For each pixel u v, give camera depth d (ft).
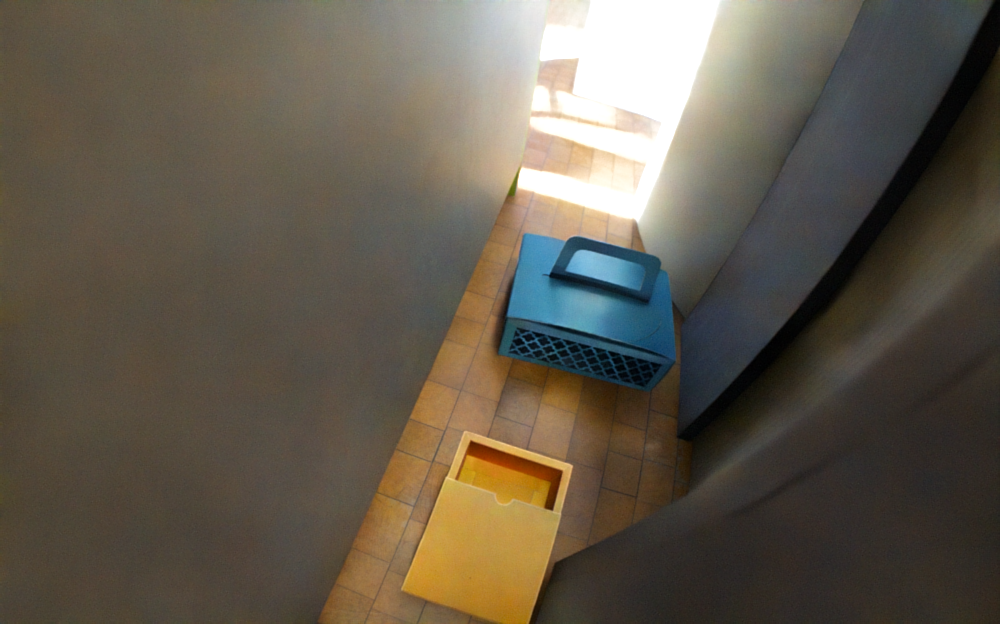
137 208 0.273
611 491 1.743
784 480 0.473
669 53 3.255
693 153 1.973
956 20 0.388
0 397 0.195
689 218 2.102
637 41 3.304
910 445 0.266
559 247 2.141
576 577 1.237
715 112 1.716
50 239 0.208
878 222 0.798
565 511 1.697
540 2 1.586
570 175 3.072
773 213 1.401
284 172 0.442
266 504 0.650
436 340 1.691
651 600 0.715
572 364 2.033
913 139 0.609
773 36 1.199
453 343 2.167
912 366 0.287
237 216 0.394
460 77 0.906
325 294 0.647
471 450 1.782
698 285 2.142
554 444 1.872
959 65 0.416
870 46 0.739
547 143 3.339
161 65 0.238
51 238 0.209
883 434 0.310
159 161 0.276
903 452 0.273
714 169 1.820
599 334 1.818
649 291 1.891
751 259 1.549
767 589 0.412
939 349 0.252
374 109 0.584
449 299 1.684
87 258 0.243
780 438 0.518
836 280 0.990
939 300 0.259
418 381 1.598
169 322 0.348
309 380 0.686
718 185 1.820
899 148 0.666
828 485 0.378
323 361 0.718
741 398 1.527
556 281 1.999
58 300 0.228
